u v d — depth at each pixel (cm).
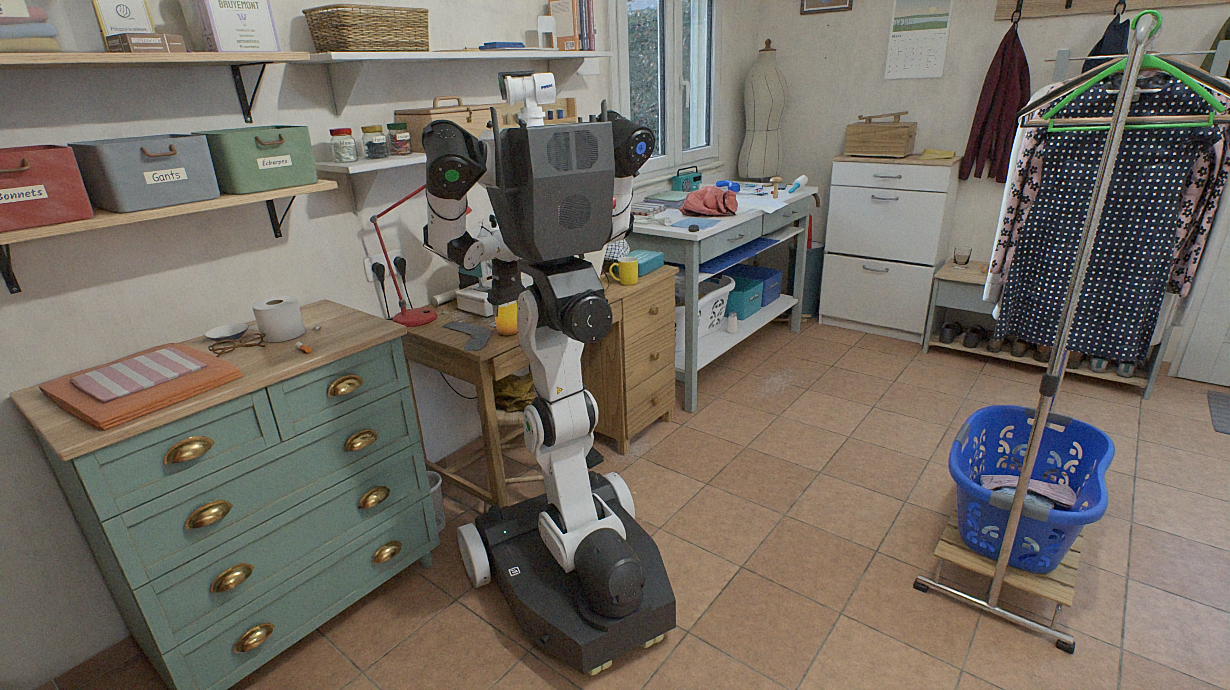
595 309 144.5
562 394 170.0
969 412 293.1
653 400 274.9
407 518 198.4
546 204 135.5
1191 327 306.0
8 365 150.2
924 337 365.1
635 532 200.4
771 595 196.6
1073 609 186.7
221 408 146.8
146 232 165.8
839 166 358.4
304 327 181.9
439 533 230.3
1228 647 172.7
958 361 343.0
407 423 189.3
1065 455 212.4
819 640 180.4
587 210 141.4
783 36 379.5
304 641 187.8
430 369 248.3
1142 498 231.7
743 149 382.4
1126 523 219.7
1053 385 153.5
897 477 249.6
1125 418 282.6
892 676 168.9
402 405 186.9
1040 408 157.3
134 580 140.3
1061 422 211.8
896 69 347.4
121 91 155.4
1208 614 183.0
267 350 167.0
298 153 169.0
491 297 193.8
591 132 134.4
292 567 170.0
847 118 372.5
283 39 181.3
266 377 152.0
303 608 176.3
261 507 160.4
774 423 291.4
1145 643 175.0
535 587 180.6
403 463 192.4
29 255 148.8
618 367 255.5
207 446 144.3
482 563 195.3
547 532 181.3
